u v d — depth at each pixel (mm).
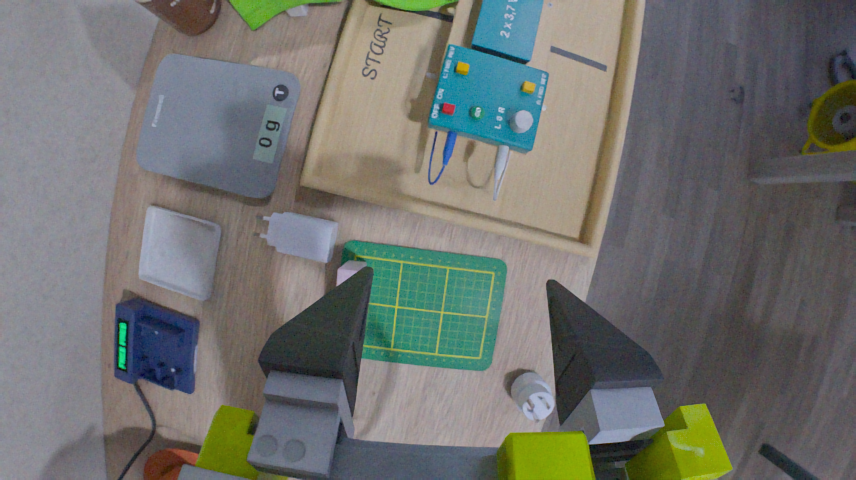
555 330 142
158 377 360
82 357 349
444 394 410
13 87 210
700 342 1404
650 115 1321
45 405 290
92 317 364
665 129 1329
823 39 1359
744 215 1379
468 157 385
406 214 393
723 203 1368
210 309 387
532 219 393
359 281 144
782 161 1180
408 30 371
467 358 405
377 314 395
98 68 298
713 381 1426
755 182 1367
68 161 292
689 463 84
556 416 1380
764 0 1323
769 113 1359
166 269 378
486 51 319
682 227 1360
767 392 1461
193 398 392
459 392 411
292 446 87
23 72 215
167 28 360
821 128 1300
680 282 1376
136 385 379
